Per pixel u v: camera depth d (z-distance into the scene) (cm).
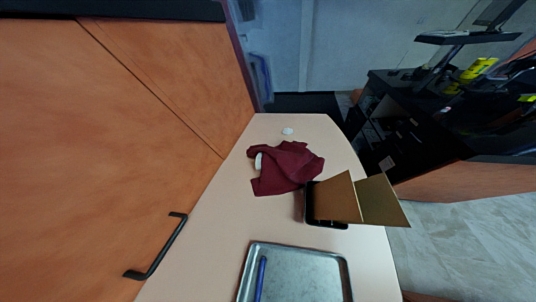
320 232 25.6
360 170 35.5
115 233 17.5
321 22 187.6
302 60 230.0
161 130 22.1
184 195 27.8
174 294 20.8
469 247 84.5
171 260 24.0
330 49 214.3
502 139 44.7
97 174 15.5
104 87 15.4
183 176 27.2
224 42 36.2
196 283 21.5
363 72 238.3
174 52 23.0
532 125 48.8
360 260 22.2
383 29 185.9
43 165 12.1
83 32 13.6
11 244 11.1
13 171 10.9
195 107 28.6
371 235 24.6
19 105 10.9
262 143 47.0
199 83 29.0
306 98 277.0
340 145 43.3
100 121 15.3
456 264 79.2
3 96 10.3
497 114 55.3
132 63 17.6
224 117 39.5
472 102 64.0
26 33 10.9
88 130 14.5
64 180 13.3
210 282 21.5
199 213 30.0
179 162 25.9
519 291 70.0
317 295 19.5
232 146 45.7
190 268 23.0
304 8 174.9
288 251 23.5
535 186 57.5
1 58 10.1
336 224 25.9
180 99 24.9
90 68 14.3
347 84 261.2
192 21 25.9
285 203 30.3
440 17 169.5
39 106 11.7
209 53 31.1
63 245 13.6
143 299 20.6
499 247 83.4
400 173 73.1
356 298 19.2
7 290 11.1
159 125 21.7
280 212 28.9
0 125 10.2
